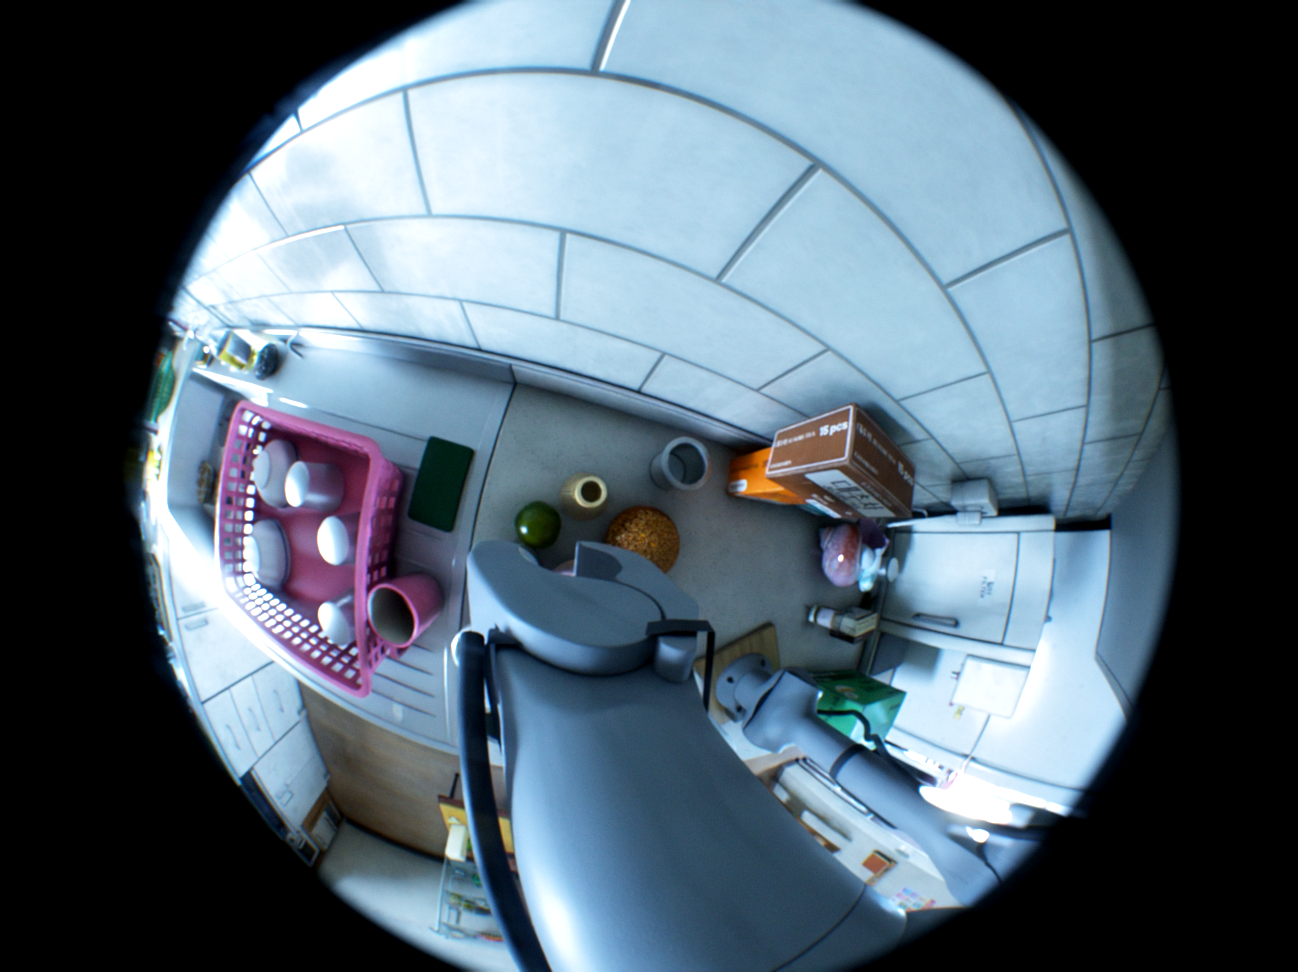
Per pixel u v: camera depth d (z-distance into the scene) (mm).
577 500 284
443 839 586
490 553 112
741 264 136
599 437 376
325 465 220
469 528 313
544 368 304
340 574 236
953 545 394
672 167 82
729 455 435
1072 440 94
